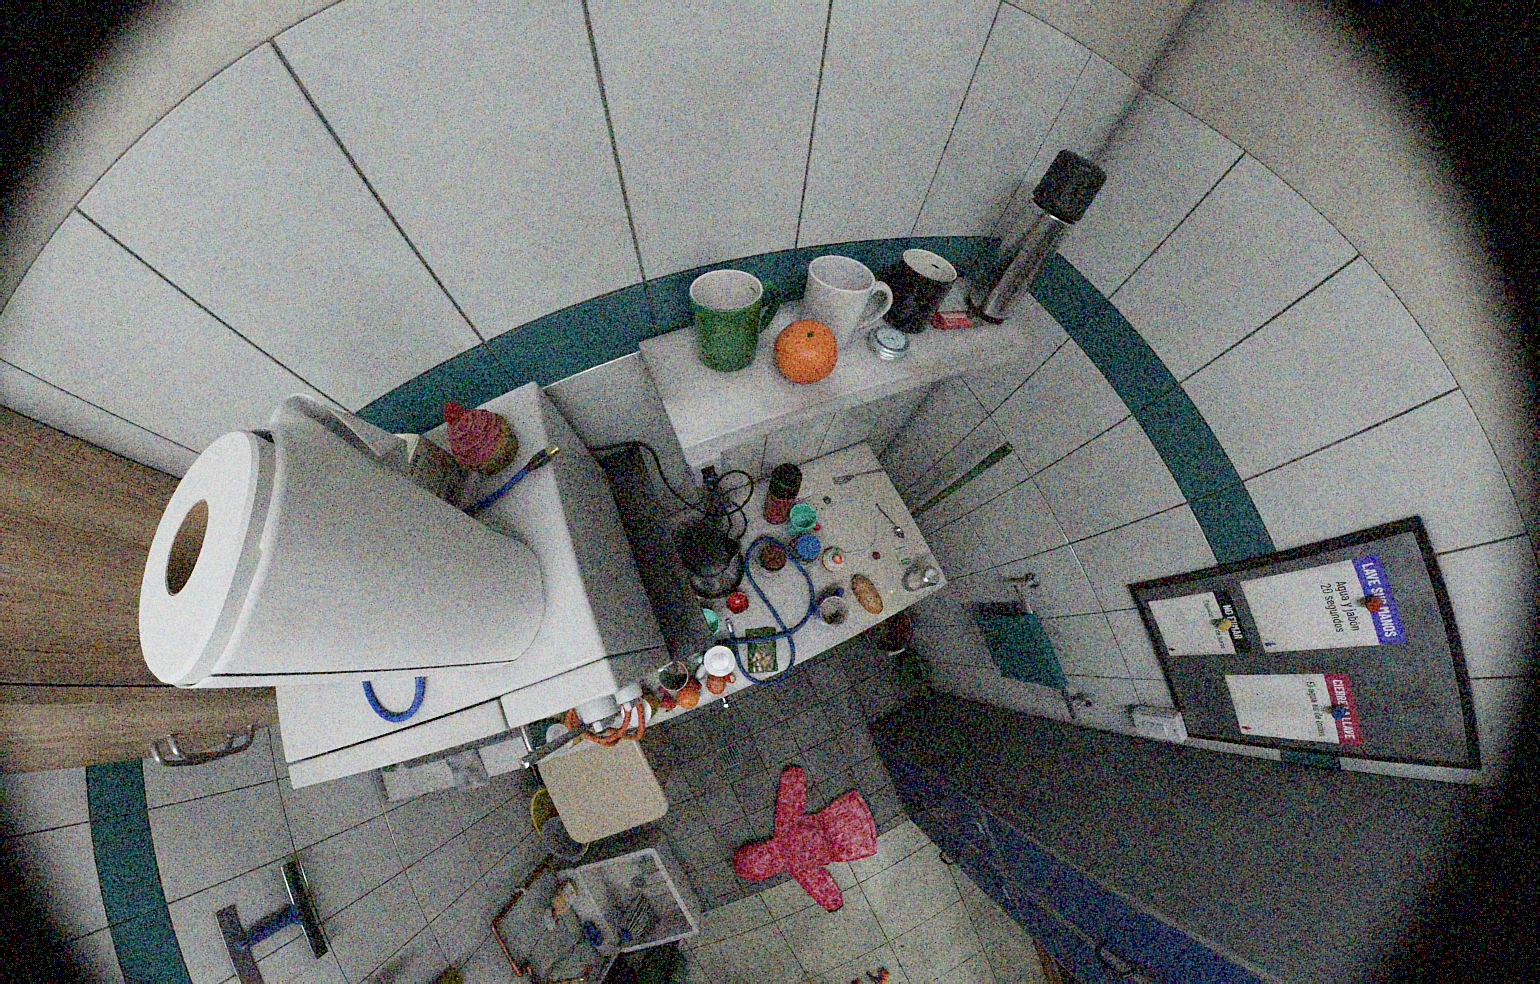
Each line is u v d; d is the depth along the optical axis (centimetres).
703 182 25.9
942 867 133.0
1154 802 38.3
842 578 96.6
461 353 31.1
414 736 22.6
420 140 13.1
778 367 38.4
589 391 46.1
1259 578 28.6
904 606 94.3
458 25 8.2
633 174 22.9
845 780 151.2
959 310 46.3
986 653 112.3
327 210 13.0
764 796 148.5
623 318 37.6
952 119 23.7
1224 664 35.2
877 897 128.7
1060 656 78.6
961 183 32.3
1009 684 103.5
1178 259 27.0
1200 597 39.1
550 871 104.1
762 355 40.9
